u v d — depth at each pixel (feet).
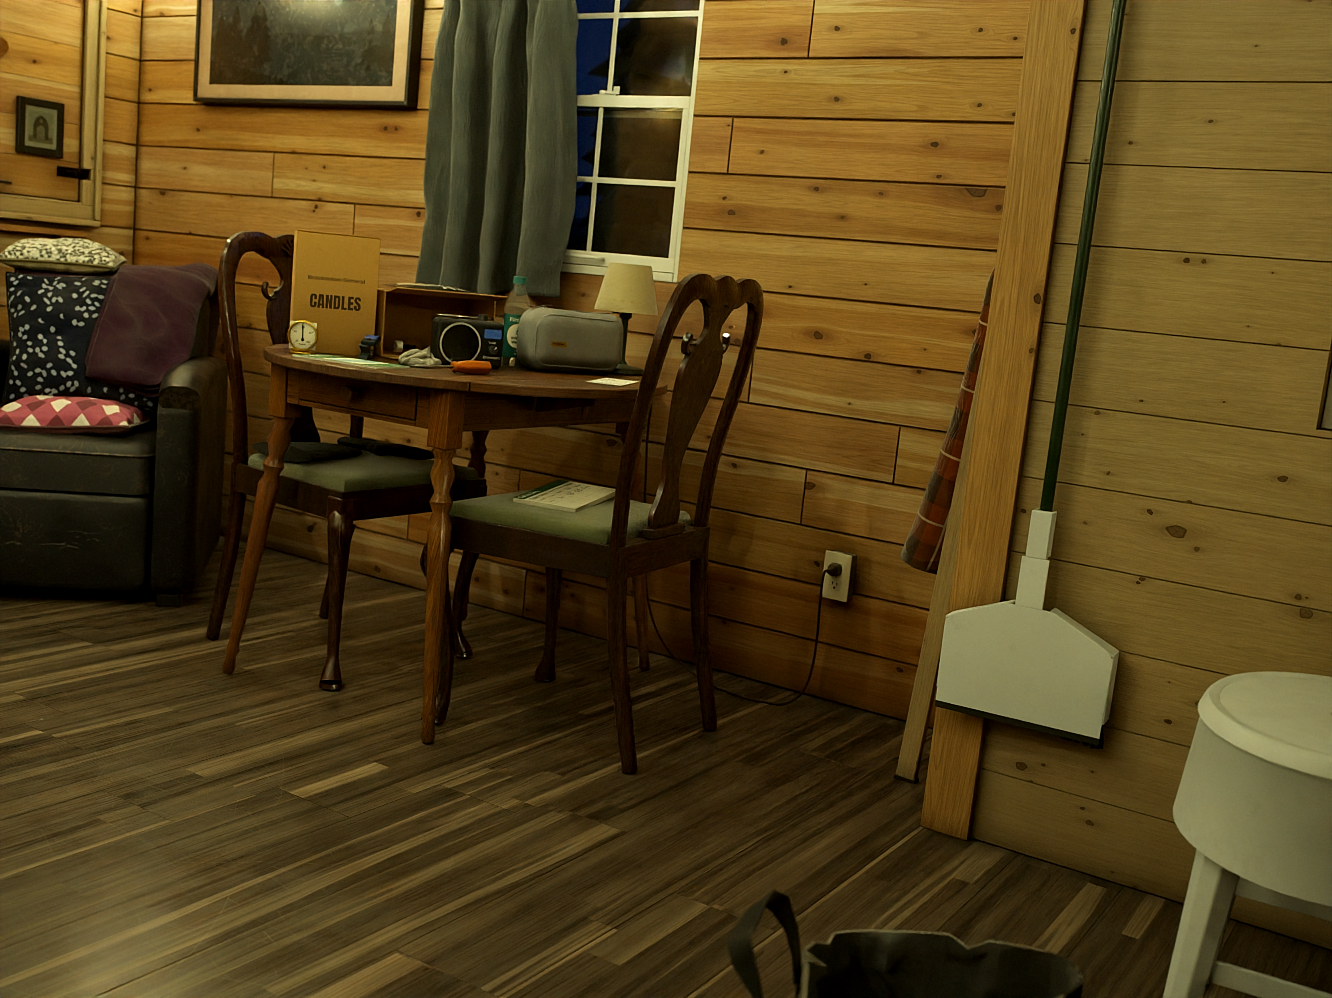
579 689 10.605
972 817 8.353
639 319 11.641
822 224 10.649
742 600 11.308
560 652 11.581
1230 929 7.463
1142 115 7.511
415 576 13.287
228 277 10.437
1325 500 7.166
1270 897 6.543
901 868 7.840
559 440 12.206
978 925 7.208
